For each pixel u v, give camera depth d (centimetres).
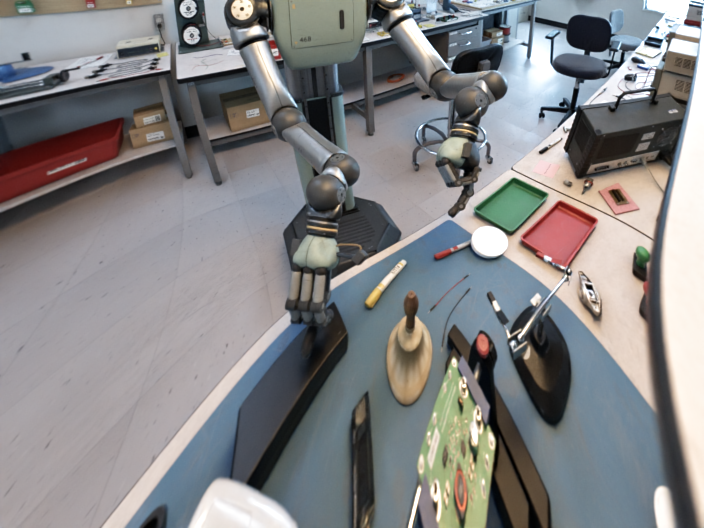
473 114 66.7
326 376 41.9
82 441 90.7
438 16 303.3
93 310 111.3
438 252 64.1
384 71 336.0
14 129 153.1
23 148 147.5
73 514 84.1
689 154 16.0
